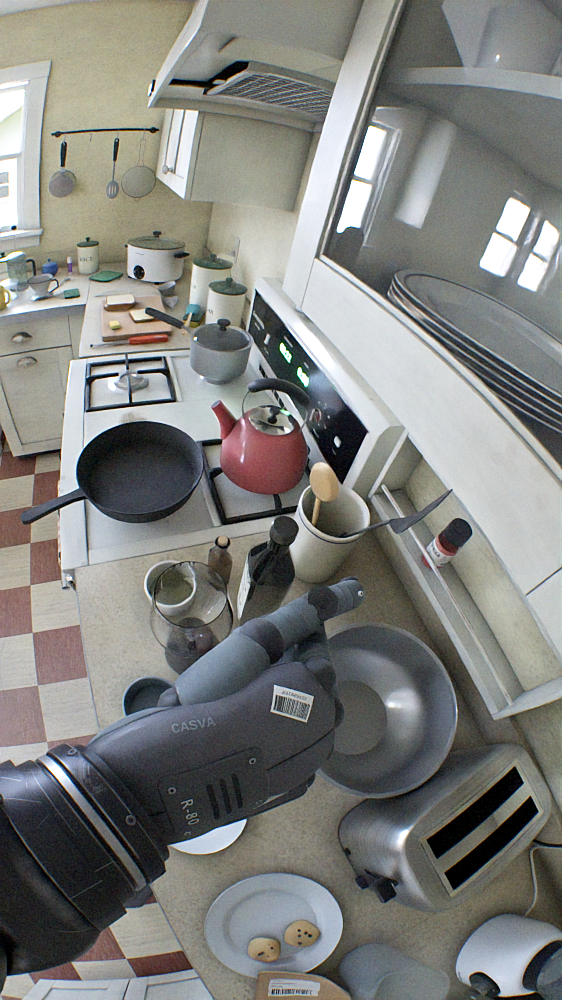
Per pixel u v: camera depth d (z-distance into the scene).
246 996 0.206
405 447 0.619
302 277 0.322
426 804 0.340
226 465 0.779
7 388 1.392
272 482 0.765
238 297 1.143
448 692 0.507
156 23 0.644
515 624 0.518
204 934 0.281
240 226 1.299
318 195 0.267
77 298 1.290
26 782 0.070
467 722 0.583
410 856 0.285
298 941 0.285
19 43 0.425
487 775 0.359
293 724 0.125
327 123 0.224
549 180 0.264
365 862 0.342
